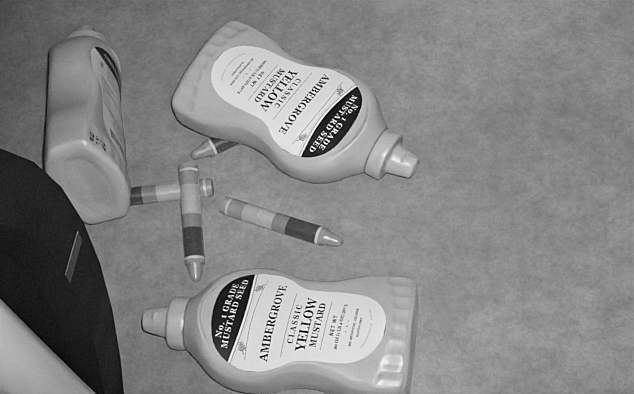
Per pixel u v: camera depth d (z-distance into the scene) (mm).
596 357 850
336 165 913
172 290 896
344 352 805
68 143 847
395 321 813
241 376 805
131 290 896
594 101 994
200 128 942
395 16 1059
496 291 888
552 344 859
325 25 1055
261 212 919
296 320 819
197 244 901
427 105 997
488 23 1050
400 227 925
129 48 1046
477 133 978
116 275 904
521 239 915
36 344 379
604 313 873
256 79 935
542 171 953
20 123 998
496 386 839
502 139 973
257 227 929
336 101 929
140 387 845
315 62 1029
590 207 930
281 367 804
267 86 933
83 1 1083
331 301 829
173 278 902
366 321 815
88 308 565
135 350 864
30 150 980
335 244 907
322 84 937
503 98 999
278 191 949
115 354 610
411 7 1065
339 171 920
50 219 510
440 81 1012
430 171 956
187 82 934
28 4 1083
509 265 901
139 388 845
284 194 947
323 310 824
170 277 903
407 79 1015
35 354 376
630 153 961
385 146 917
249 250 916
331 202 941
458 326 871
